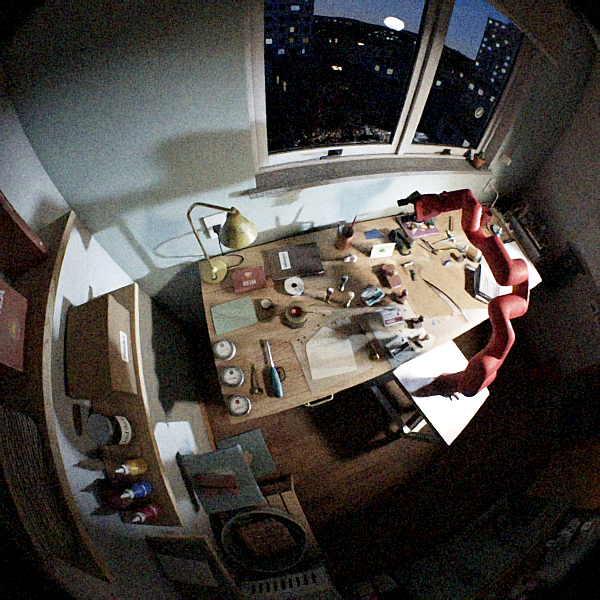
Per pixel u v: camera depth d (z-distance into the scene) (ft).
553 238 4.054
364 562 2.846
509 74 1.814
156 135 1.610
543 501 1.860
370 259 3.433
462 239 3.788
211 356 5.035
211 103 1.580
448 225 3.916
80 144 1.246
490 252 2.039
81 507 0.656
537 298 4.979
